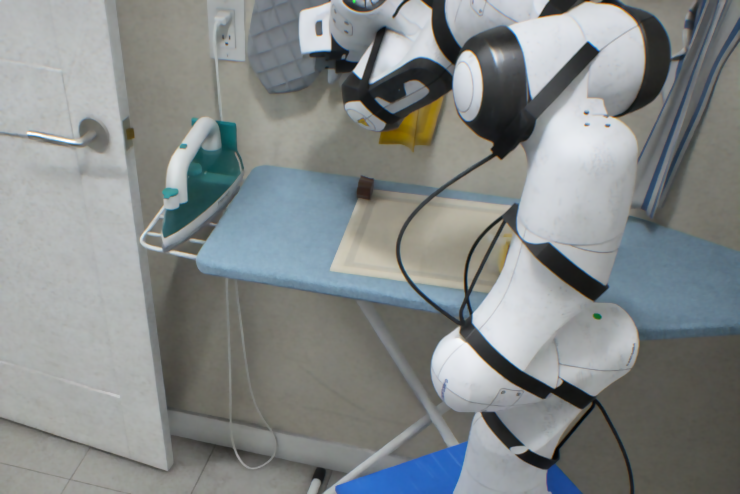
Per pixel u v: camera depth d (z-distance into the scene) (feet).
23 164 6.162
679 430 6.428
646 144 4.822
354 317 6.664
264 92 5.645
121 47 5.746
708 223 5.316
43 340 7.405
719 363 5.946
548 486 4.578
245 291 6.828
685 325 4.573
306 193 5.582
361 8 3.909
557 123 2.920
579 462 6.944
